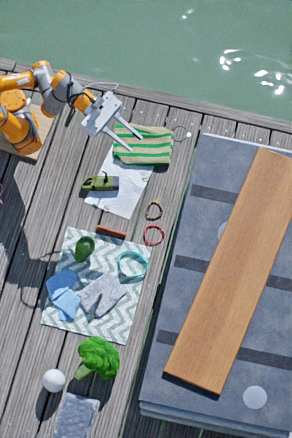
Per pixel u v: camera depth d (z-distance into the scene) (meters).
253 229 2.491
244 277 2.436
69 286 2.668
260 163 2.571
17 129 2.584
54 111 2.543
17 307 2.654
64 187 2.807
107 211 2.773
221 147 2.613
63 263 2.703
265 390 2.328
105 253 2.714
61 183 2.812
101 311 2.629
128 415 2.521
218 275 2.439
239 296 2.414
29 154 2.709
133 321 2.632
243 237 2.482
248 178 2.553
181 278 2.456
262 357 2.364
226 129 2.879
